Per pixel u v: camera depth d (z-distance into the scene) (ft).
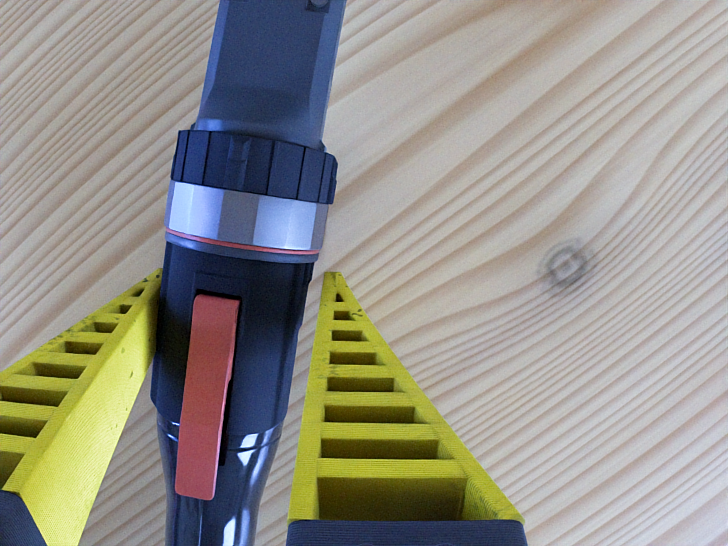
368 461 0.257
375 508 0.259
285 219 0.381
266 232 0.377
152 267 0.496
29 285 0.497
